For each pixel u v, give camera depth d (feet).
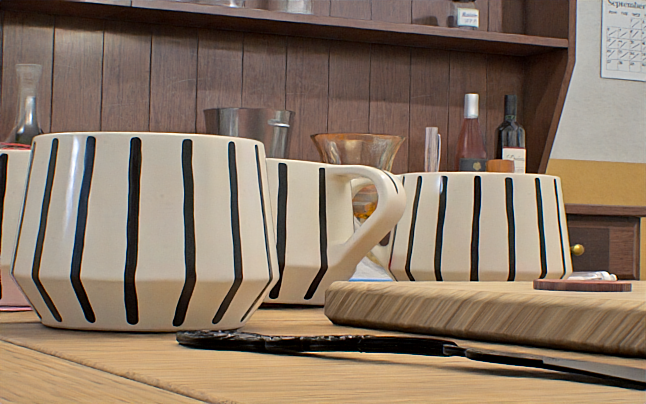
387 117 11.146
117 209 1.472
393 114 11.171
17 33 9.855
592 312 1.327
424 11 11.315
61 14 9.965
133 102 10.220
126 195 1.474
